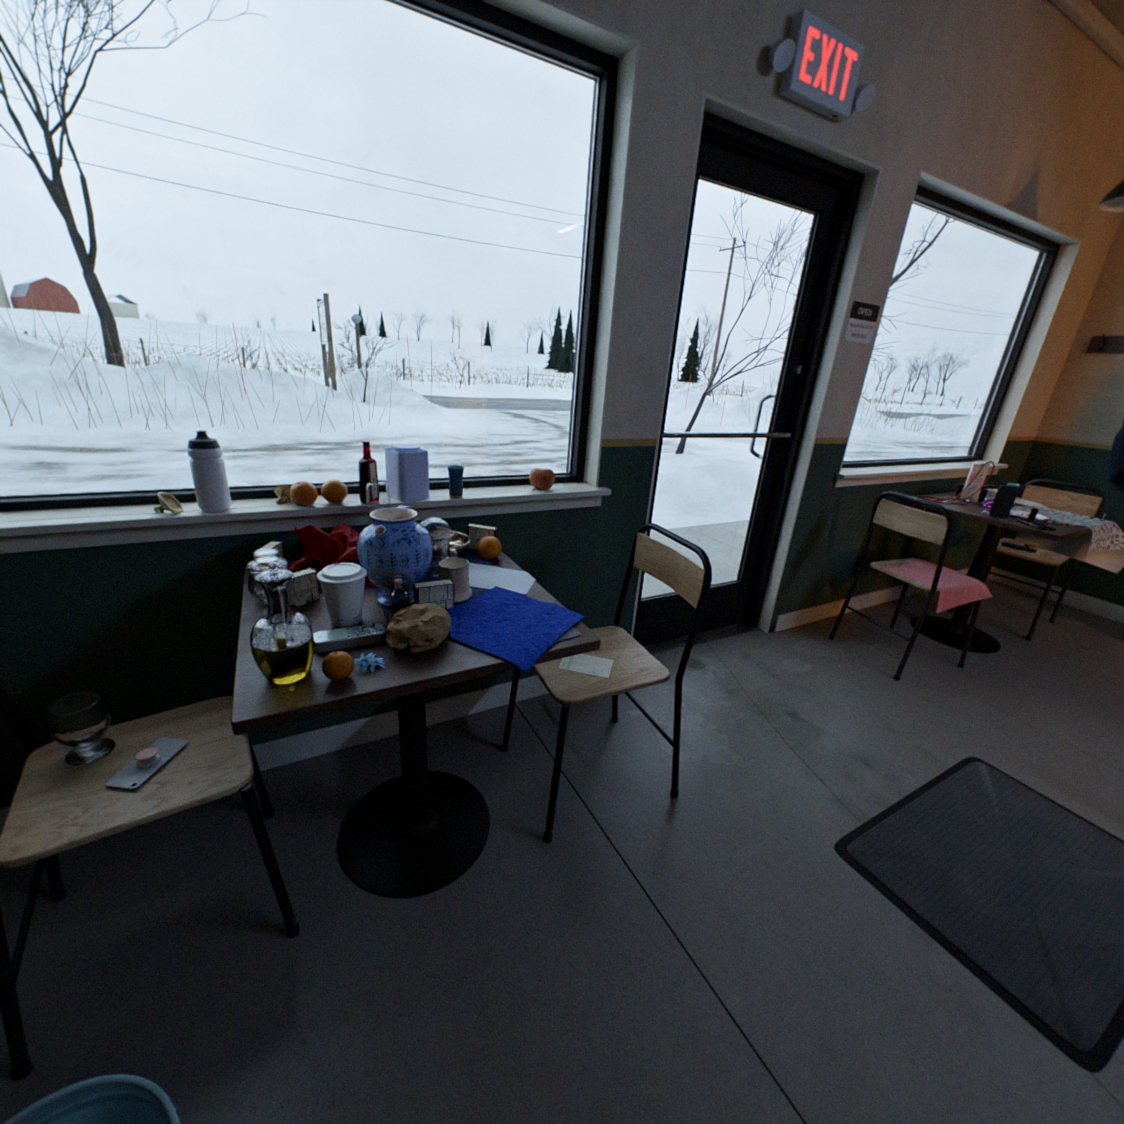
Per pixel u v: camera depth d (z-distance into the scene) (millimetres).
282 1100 920
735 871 1408
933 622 2975
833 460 2495
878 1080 1004
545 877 1353
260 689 853
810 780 1749
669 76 1487
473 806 1538
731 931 1255
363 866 1336
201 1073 946
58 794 964
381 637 1009
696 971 1165
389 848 1382
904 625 2949
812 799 1670
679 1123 927
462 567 1155
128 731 1129
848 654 2586
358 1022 1034
